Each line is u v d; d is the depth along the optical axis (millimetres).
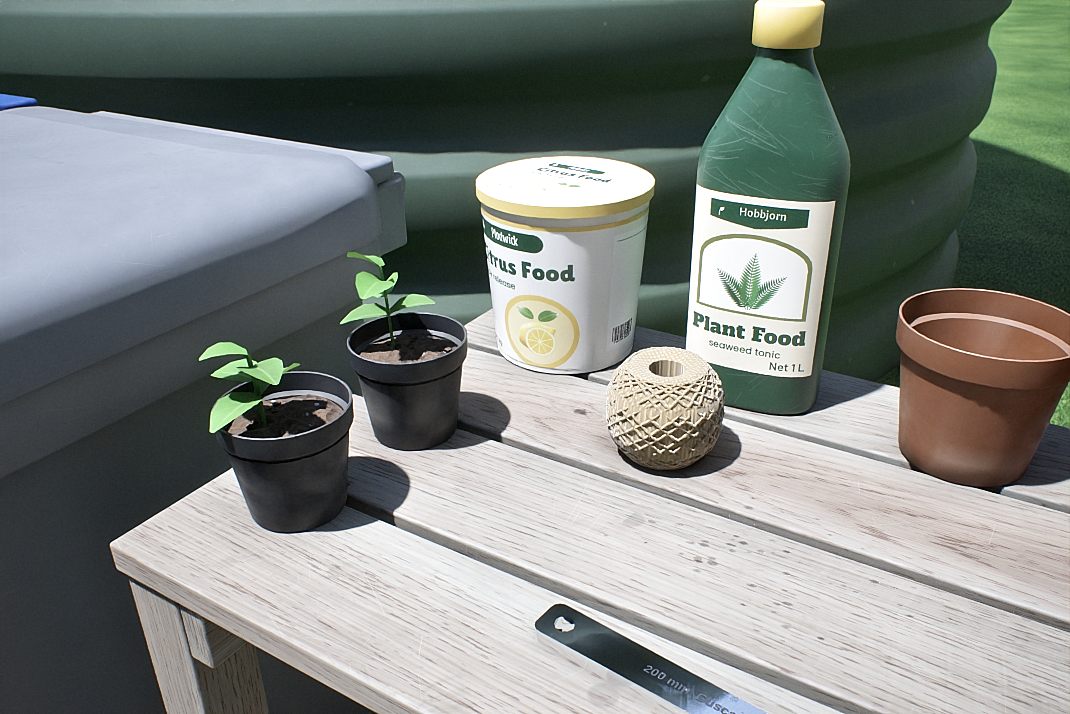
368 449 571
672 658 410
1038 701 384
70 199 567
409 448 567
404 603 445
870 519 498
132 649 621
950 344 568
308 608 443
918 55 1854
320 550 482
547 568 466
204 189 606
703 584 453
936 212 2115
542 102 1515
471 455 563
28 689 557
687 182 1618
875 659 407
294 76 1431
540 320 635
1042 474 534
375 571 466
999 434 500
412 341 579
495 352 699
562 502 517
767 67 518
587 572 463
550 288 620
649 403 517
